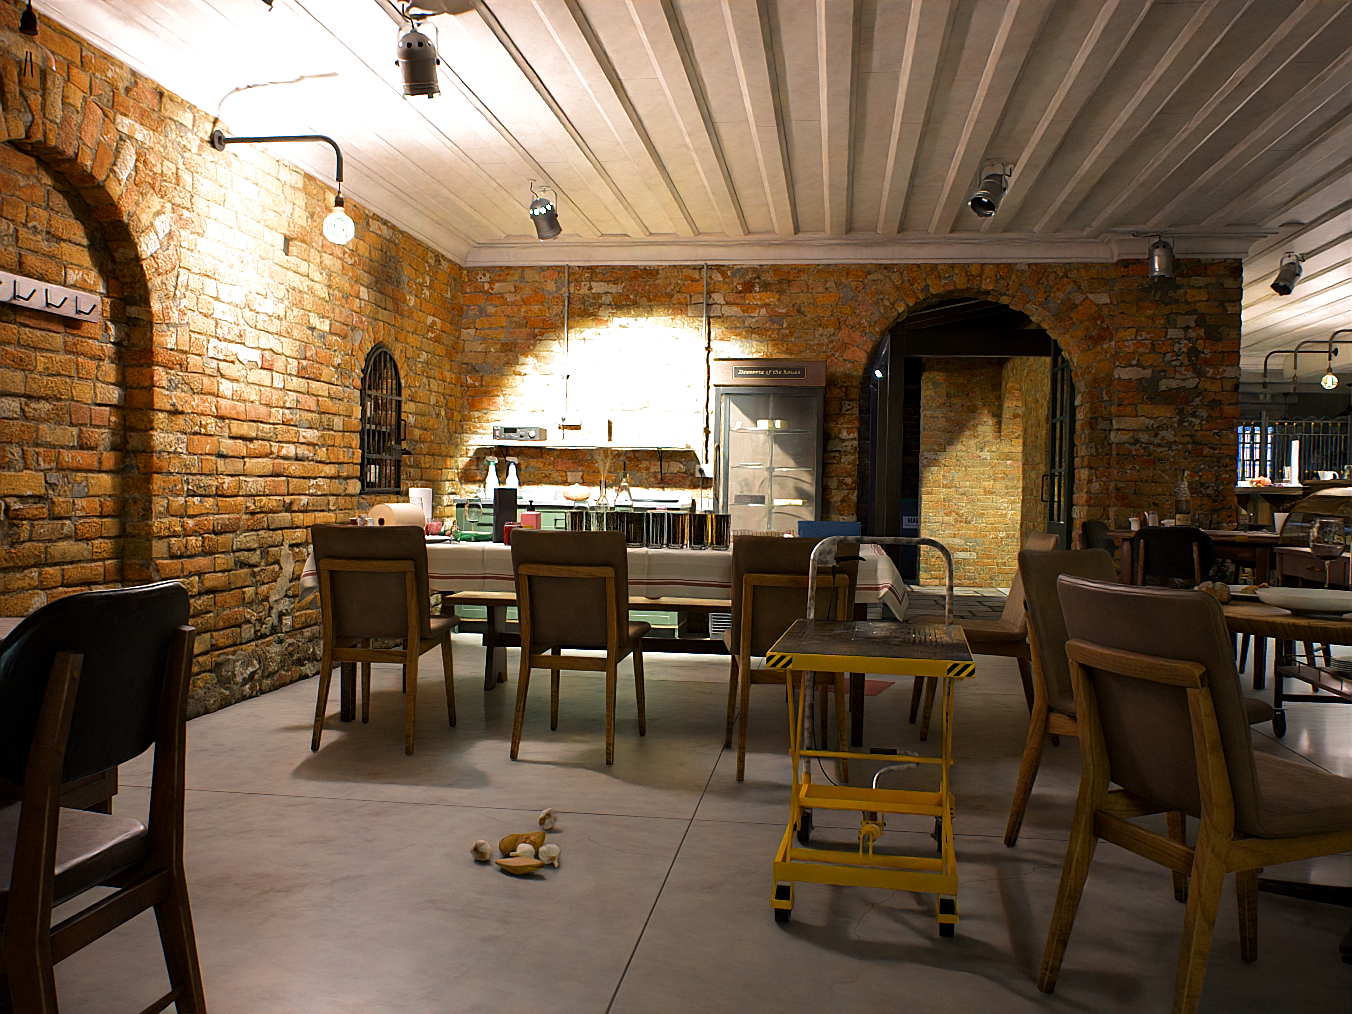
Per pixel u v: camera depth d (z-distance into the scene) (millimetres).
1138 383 7507
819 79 4773
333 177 6038
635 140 5608
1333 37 4224
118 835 1746
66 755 1555
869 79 4778
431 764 4129
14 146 3899
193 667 4860
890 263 7823
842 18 4104
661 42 4361
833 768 4185
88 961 2382
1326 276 8640
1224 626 1937
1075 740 4734
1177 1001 1985
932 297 7929
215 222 4947
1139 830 2179
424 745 4426
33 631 1461
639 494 8031
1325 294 9398
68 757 1559
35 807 1486
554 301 8136
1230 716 1968
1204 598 1946
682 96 4962
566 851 3176
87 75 4078
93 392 4346
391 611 4340
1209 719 1981
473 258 8189
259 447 5373
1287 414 20579
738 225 7382
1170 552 6023
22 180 3933
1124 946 2572
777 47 4451
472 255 8181
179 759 1786
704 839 3309
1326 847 2081
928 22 4123
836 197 6626
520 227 7665
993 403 12326
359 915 2673
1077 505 8004
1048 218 7034
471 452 8241
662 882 2941
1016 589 4906
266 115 5211
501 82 4898
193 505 4819
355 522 4853
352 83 4869
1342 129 5202
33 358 4019
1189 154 5679
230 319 5085
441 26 4304
